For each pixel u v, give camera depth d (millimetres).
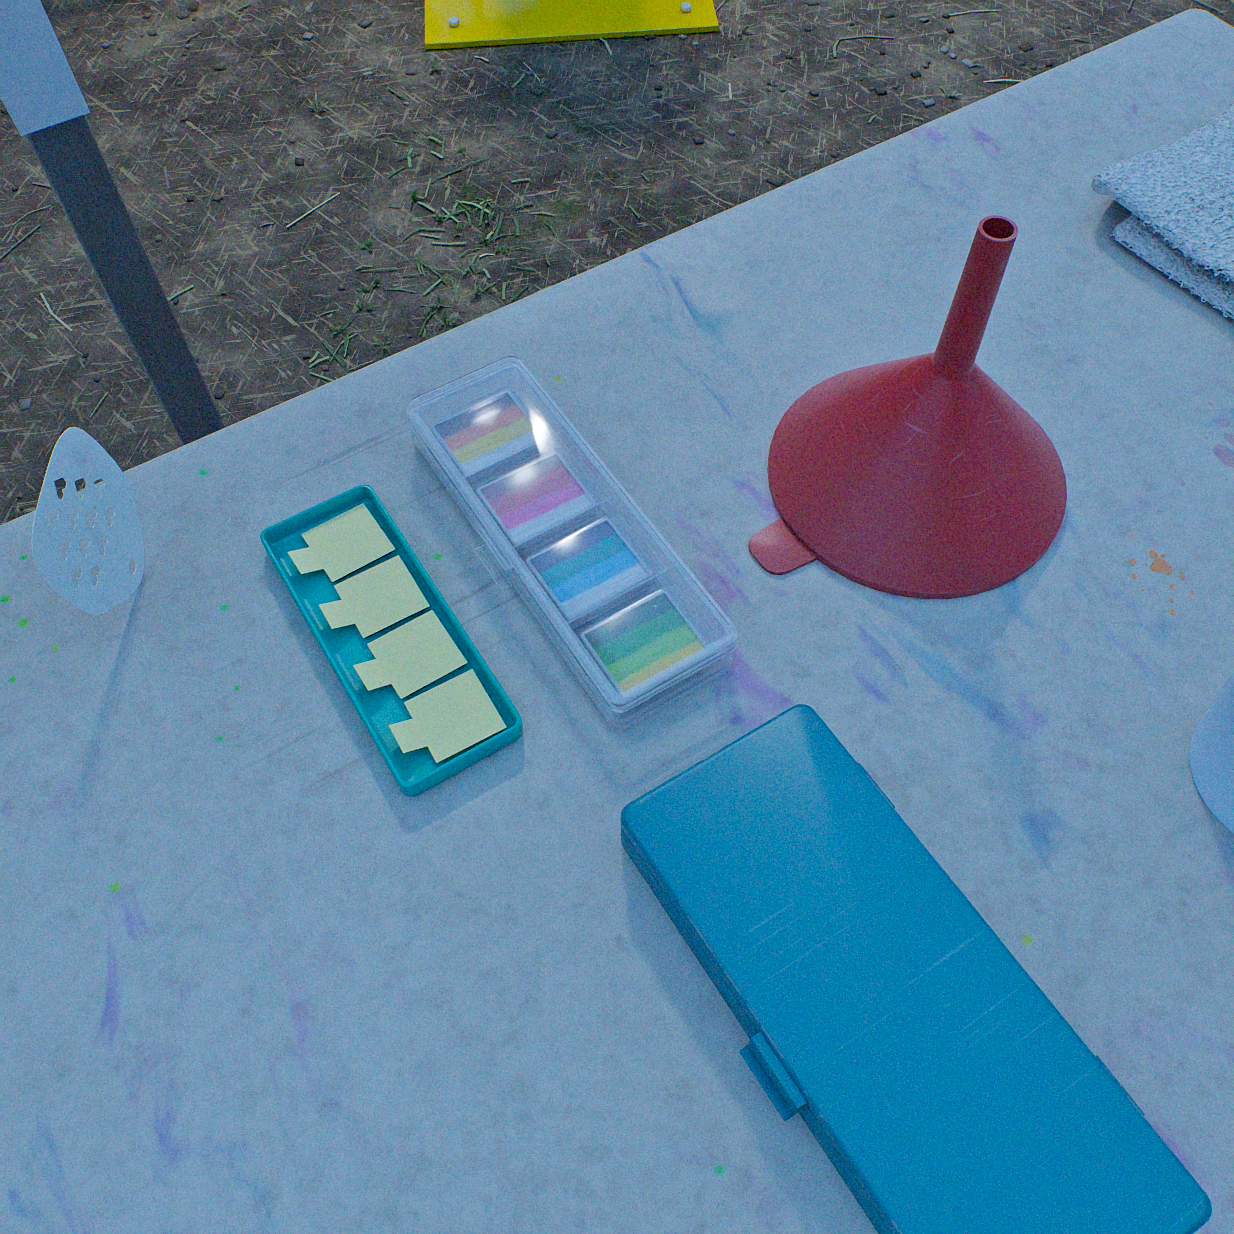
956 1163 295
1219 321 490
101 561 394
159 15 1948
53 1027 339
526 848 367
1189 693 394
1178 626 409
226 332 1537
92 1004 342
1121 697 394
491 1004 341
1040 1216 288
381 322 1543
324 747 387
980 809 372
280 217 1662
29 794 379
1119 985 342
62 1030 338
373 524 432
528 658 405
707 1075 330
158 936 353
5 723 394
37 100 626
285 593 421
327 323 1544
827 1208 311
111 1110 326
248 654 407
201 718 394
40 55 611
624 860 364
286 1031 338
